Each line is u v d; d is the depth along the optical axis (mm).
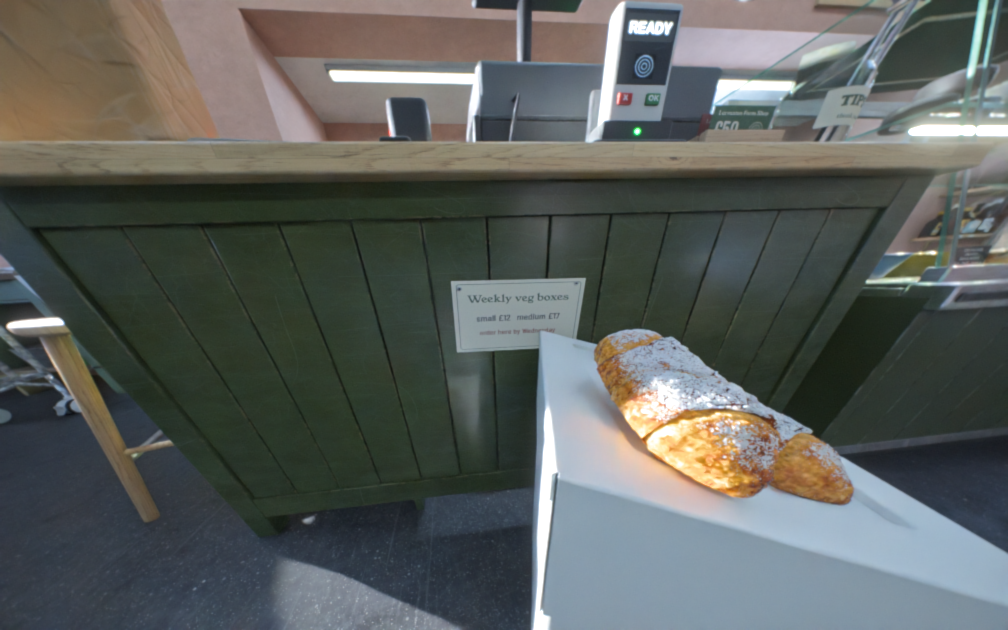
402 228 357
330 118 2125
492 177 329
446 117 2181
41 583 553
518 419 551
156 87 302
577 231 384
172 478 851
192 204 314
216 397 448
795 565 106
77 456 994
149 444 659
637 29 295
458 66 1671
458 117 2189
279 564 569
